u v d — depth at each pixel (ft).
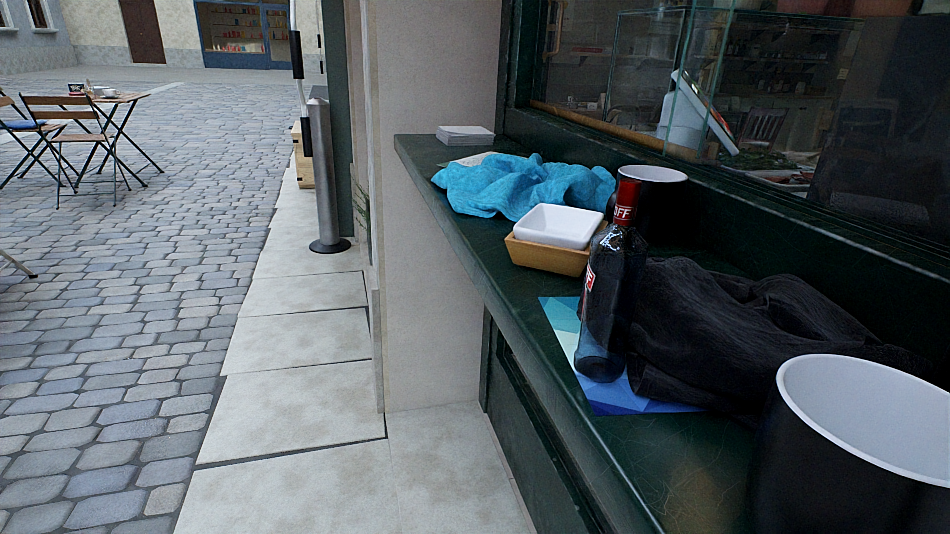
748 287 1.440
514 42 4.233
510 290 1.702
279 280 9.103
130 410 5.850
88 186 13.861
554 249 1.750
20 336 7.134
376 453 5.412
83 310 7.860
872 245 1.509
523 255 1.828
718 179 2.175
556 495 4.079
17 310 7.803
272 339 7.335
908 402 0.838
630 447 1.054
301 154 14.094
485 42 4.506
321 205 10.098
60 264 9.329
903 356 1.047
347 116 10.140
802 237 1.696
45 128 13.273
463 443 5.586
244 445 5.430
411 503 4.833
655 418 1.141
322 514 4.691
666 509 0.915
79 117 11.772
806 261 1.688
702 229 2.165
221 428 5.646
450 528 4.603
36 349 6.869
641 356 1.305
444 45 4.426
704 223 2.150
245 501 4.784
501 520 4.705
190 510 4.669
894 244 1.499
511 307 1.598
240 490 4.897
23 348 6.871
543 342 1.413
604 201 2.490
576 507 3.729
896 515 0.658
